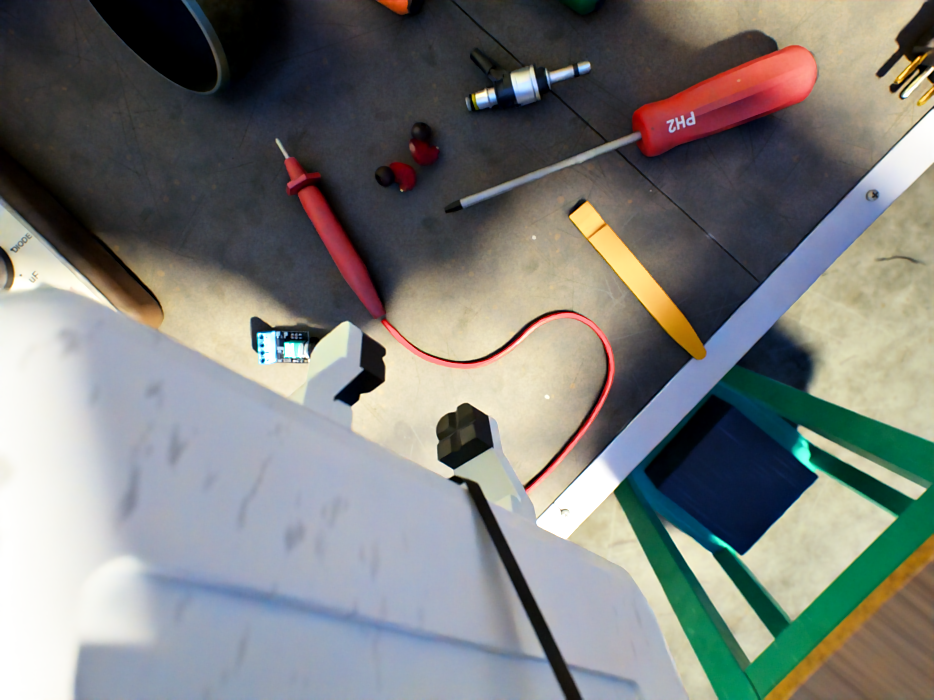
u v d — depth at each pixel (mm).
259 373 339
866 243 1190
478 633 105
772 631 911
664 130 284
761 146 311
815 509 1284
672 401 334
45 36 312
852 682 461
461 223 322
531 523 148
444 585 105
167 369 81
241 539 76
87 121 319
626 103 309
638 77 307
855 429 604
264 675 71
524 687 110
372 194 321
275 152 318
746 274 322
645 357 331
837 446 1260
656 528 810
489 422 182
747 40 303
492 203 320
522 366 334
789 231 318
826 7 299
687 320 327
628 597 170
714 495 1024
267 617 75
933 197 1172
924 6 298
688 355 330
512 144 314
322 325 333
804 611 507
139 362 78
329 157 318
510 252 324
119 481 67
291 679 73
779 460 1011
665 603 1329
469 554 117
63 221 307
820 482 1274
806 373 1236
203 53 306
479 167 317
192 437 79
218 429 83
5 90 317
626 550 1311
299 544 83
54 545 59
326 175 320
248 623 73
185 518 71
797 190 314
